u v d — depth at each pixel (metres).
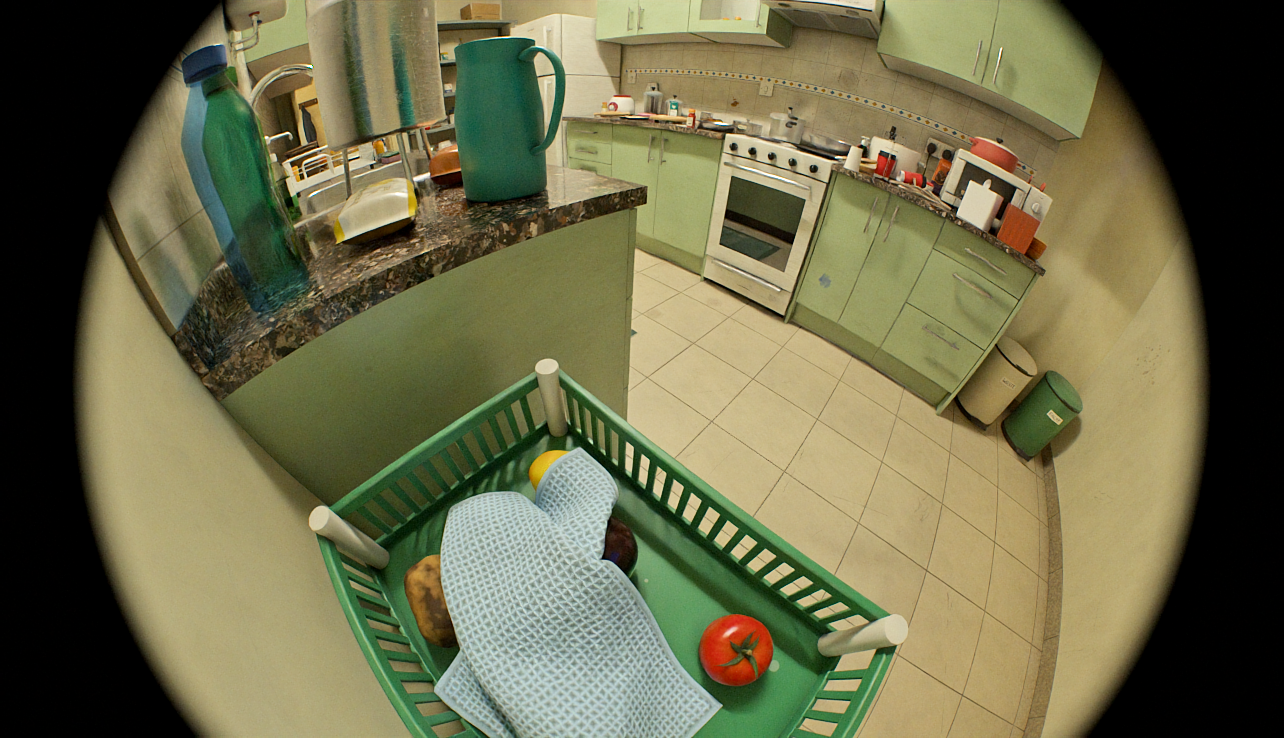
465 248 0.330
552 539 0.255
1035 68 0.460
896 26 0.763
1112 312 0.755
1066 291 0.948
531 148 0.377
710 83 1.756
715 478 1.124
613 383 0.721
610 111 1.886
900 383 1.519
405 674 0.177
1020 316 1.213
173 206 0.126
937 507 1.029
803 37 1.232
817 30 1.159
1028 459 1.118
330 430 0.295
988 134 0.913
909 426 1.321
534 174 0.405
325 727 0.090
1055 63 0.377
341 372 0.281
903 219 1.102
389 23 0.254
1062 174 0.720
